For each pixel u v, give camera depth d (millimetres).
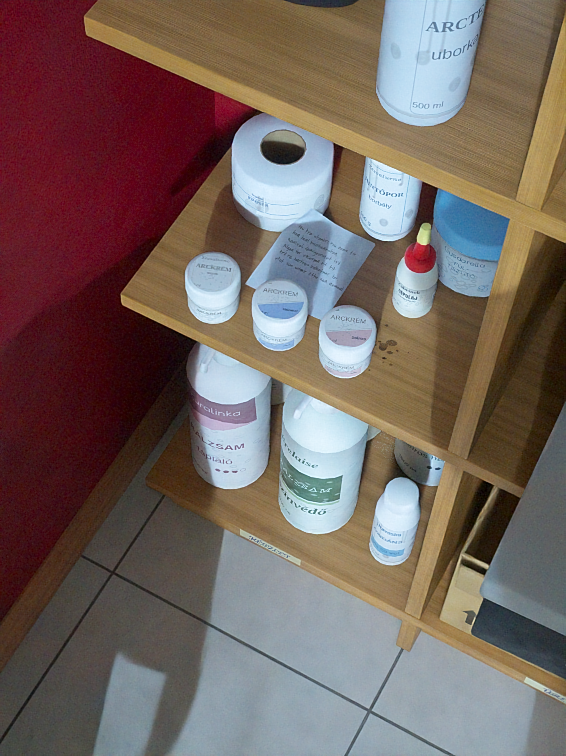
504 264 922
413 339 1208
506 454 1151
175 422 1686
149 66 1223
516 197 864
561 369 1195
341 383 1183
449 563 1489
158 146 1320
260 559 1594
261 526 1506
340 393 1178
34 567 1522
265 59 925
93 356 1405
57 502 1497
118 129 1222
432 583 1397
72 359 1358
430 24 816
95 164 1210
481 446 1154
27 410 1313
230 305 1191
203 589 1574
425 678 1525
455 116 903
